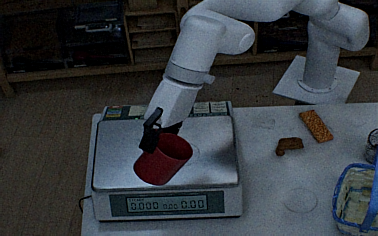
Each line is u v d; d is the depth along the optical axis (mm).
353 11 1437
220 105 1500
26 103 2731
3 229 2245
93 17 2227
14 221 2271
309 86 1786
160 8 2398
